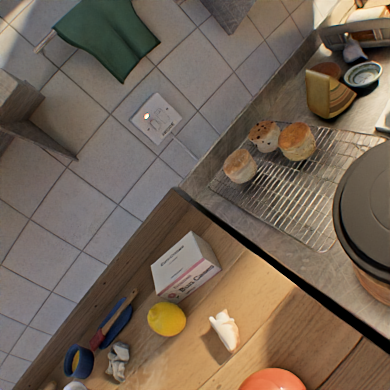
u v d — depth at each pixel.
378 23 0.443
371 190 0.231
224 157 0.663
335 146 0.424
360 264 0.202
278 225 0.437
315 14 0.674
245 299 0.391
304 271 0.351
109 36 0.407
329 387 0.227
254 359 0.314
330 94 0.443
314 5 0.662
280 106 0.653
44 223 0.519
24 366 0.584
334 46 0.610
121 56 0.434
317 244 0.363
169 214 0.634
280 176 0.505
